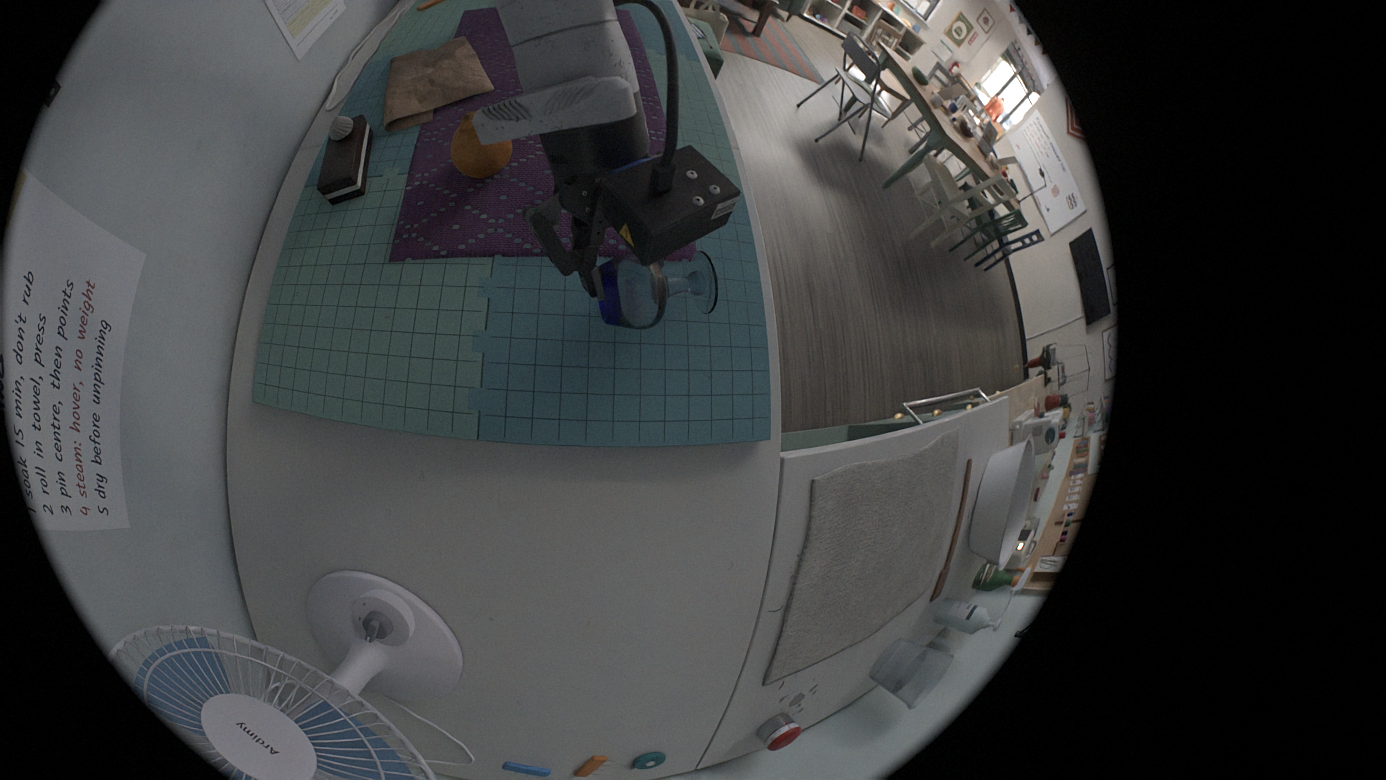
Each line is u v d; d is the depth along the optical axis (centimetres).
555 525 30.9
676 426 31.6
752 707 22.1
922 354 127.6
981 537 20.5
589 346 33.4
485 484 31.8
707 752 19.3
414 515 30.7
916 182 163.5
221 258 32.2
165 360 22.7
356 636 23.0
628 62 16.5
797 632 25.5
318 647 24.4
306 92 41.7
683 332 33.9
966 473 29.2
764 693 22.9
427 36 47.2
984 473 28.1
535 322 33.9
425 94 40.4
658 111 41.3
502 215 36.5
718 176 16.9
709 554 29.9
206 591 19.2
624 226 18.1
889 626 23.1
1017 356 127.8
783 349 127.5
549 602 28.6
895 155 168.7
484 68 43.7
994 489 22.3
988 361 126.5
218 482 29.3
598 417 31.8
